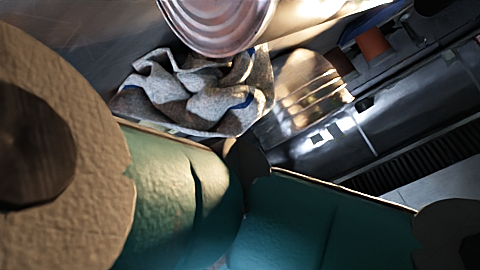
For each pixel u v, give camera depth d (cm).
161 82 35.0
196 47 17.4
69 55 25.5
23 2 18.0
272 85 43.4
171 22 18.2
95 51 27.1
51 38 22.3
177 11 17.3
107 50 28.1
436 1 94.6
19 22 19.2
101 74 31.8
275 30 14.8
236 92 36.6
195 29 16.8
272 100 42.9
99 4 21.8
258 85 44.6
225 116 41.3
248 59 38.4
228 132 39.8
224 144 5.3
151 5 25.4
